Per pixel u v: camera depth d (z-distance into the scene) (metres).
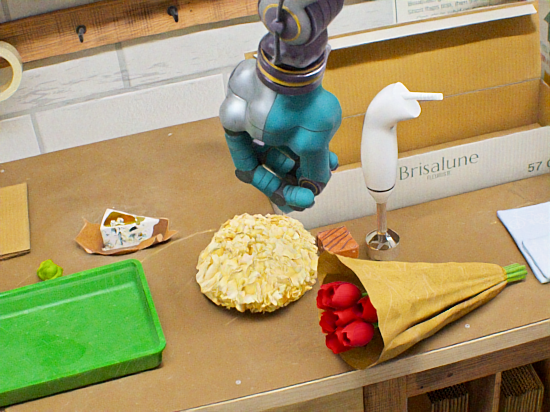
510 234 1.588
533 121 1.845
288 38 1.053
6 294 1.522
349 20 1.937
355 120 1.743
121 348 1.455
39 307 1.547
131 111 1.945
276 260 1.452
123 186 1.818
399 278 1.341
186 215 1.723
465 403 1.610
